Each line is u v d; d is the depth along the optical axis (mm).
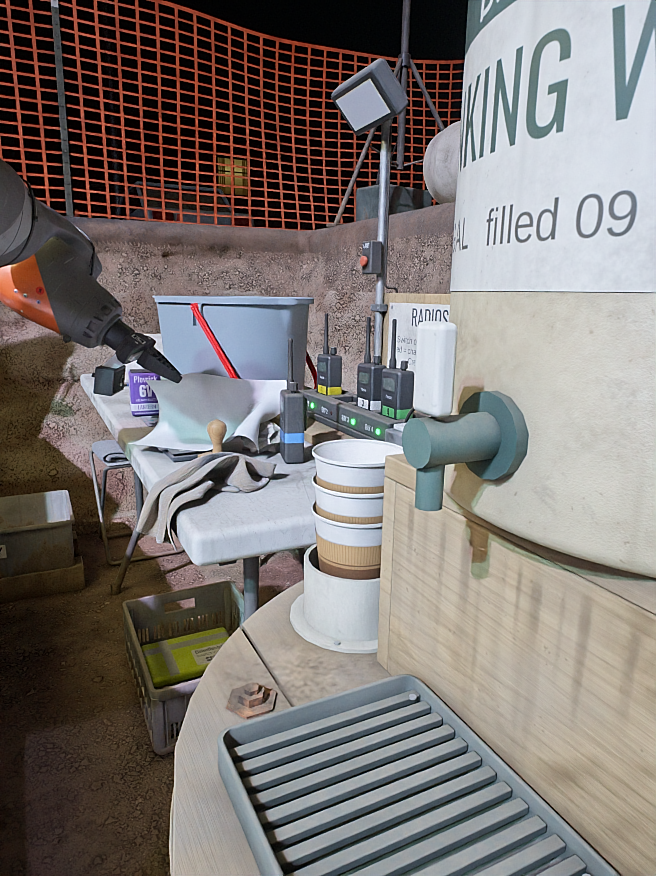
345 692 445
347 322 2784
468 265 347
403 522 473
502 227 311
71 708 1501
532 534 309
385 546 502
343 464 528
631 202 256
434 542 438
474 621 405
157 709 1314
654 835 294
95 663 1685
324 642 555
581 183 269
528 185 292
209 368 1364
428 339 289
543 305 293
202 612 1789
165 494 811
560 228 280
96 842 1139
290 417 976
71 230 934
